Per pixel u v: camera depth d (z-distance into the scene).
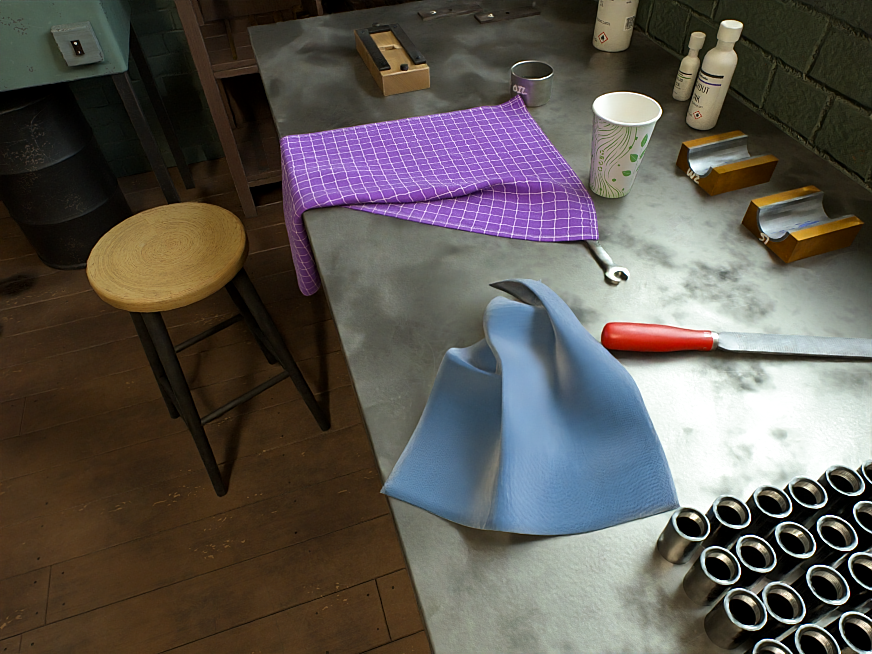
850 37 0.758
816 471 0.500
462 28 1.152
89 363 1.790
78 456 1.573
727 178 0.752
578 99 0.948
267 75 1.037
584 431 0.522
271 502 1.469
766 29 0.875
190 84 2.306
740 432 0.528
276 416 1.641
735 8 0.919
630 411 0.508
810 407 0.544
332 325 1.868
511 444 0.479
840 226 0.665
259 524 1.431
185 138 2.445
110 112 2.284
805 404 0.546
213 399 1.686
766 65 0.891
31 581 1.354
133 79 2.230
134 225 1.221
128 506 1.472
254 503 1.469
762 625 0.381
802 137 0.863
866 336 0.599
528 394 0.524
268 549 1.389
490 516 0.455
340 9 2.184
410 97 0.968
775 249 0.685
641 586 0.442
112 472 1.537
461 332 0.618
